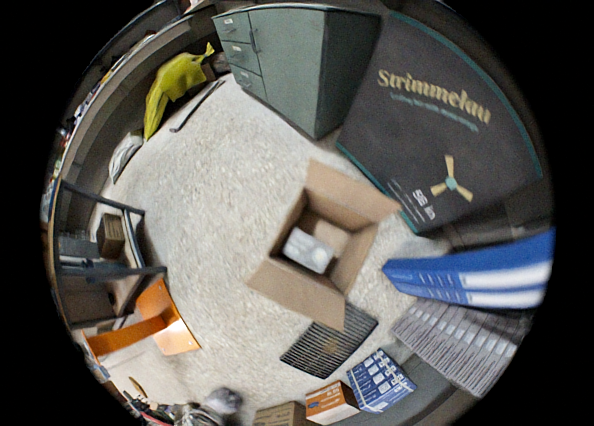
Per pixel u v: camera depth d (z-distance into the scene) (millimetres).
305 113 618
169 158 846
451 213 441
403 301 645
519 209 161
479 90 107
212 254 718
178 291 679
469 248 548
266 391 547
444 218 484
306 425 328
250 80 706
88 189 654
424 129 364
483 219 394
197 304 667
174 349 582
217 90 969
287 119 859
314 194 510
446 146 330
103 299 416
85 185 584
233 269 703
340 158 797
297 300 349
